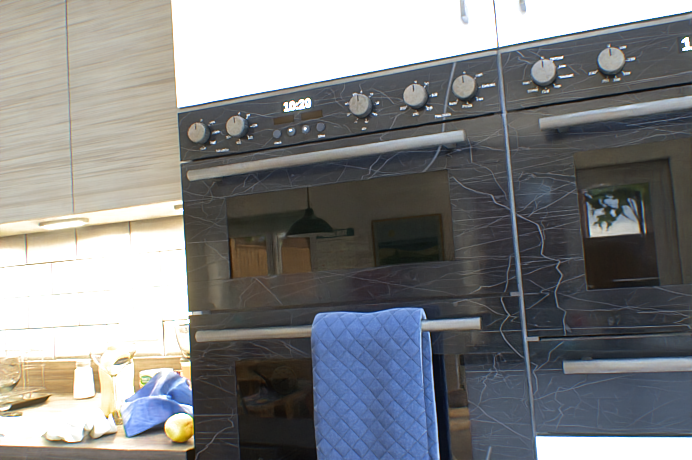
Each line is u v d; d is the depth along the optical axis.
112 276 2.035
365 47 1.137
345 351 1.037
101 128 1.598
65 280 2.099
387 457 1.000
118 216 1.882
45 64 1.672
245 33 1.223
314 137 1.160
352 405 1.030
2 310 2.187
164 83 1.539
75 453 1.283
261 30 1.211
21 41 1.706
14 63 1.710
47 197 1.647
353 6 1.149
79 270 2.081
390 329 1.014
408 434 0.990
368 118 1.126
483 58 1.061
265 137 1.195
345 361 1.038
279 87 1.192
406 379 0.997
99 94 1.605
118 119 1.581
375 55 1.129
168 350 1.949
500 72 1.072
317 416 1.046
